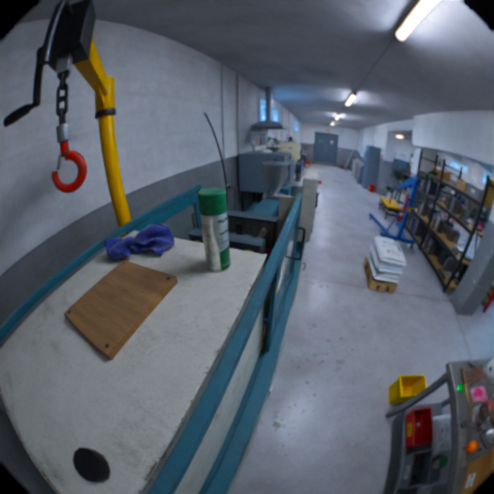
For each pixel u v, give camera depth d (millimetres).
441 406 741
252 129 3421
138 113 1130
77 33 80
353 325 1881
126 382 246
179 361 295
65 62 114
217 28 962
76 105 644
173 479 116
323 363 1553
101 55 590
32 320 295
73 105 625
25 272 590
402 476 405
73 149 756
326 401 1244
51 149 612
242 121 2926
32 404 129
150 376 264
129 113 1054
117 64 745
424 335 1591
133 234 693
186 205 1084
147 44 852
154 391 243
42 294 369
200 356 307
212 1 561
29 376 173
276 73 2295
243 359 527
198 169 2120
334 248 3192
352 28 738
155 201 1598
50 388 180
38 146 523
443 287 2124
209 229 438
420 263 2759
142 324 355
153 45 907
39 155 550
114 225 1225
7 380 126
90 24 94
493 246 1118
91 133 835
